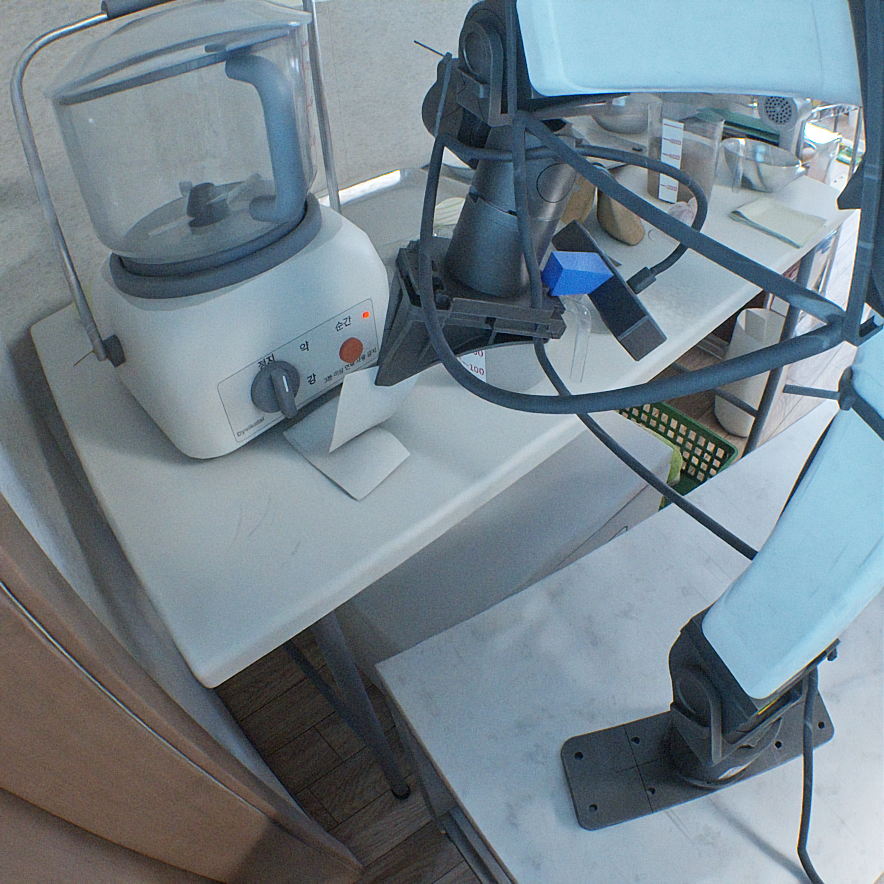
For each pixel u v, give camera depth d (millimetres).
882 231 122
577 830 339
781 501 523
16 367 717
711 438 1290
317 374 515
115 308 461
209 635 383
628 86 220
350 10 781
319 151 894
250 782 462
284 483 480
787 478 542
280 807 515
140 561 429
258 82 318
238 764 480
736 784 344
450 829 706
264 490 476
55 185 650
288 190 364
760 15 141
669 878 302
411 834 871
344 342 519
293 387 489
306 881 644
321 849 616
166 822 358
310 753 986
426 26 877
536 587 484
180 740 332
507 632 457
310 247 475
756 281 165
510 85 265
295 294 466
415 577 865
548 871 319
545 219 347
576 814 345
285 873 576
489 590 842
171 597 406
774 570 234
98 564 564
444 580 859
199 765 359
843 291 1984
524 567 866
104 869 299
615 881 307
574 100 284
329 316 495
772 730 310
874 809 300
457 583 854
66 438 842
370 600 841
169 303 432
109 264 468
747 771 342
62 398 583
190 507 466
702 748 294
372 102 903
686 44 177
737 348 1344
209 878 492
